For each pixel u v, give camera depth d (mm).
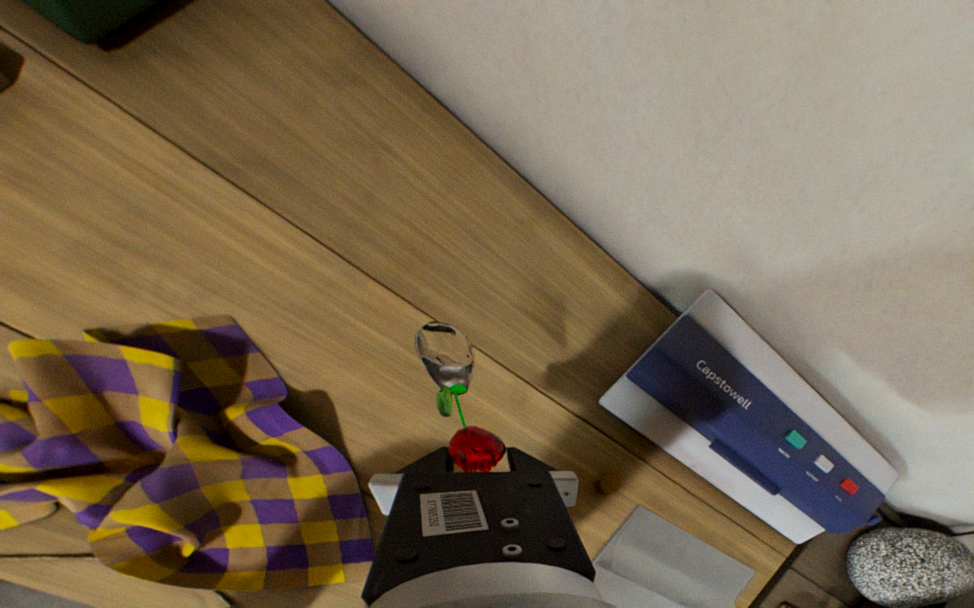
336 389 303
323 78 277
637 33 218
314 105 277
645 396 364
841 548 531
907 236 248
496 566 81
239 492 279
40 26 228
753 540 473
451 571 78
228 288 273
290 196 278
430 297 318
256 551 294
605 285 368
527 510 122
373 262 301
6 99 227
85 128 239
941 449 411
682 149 262
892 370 348
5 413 233
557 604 69
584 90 257
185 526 248
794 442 370
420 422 327
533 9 230
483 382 340
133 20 241
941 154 206
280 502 297
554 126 287
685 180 280
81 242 245
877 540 507
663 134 259
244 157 267
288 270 283
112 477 237
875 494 426
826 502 410
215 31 254
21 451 217
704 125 244
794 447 376
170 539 272
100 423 237
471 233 322
